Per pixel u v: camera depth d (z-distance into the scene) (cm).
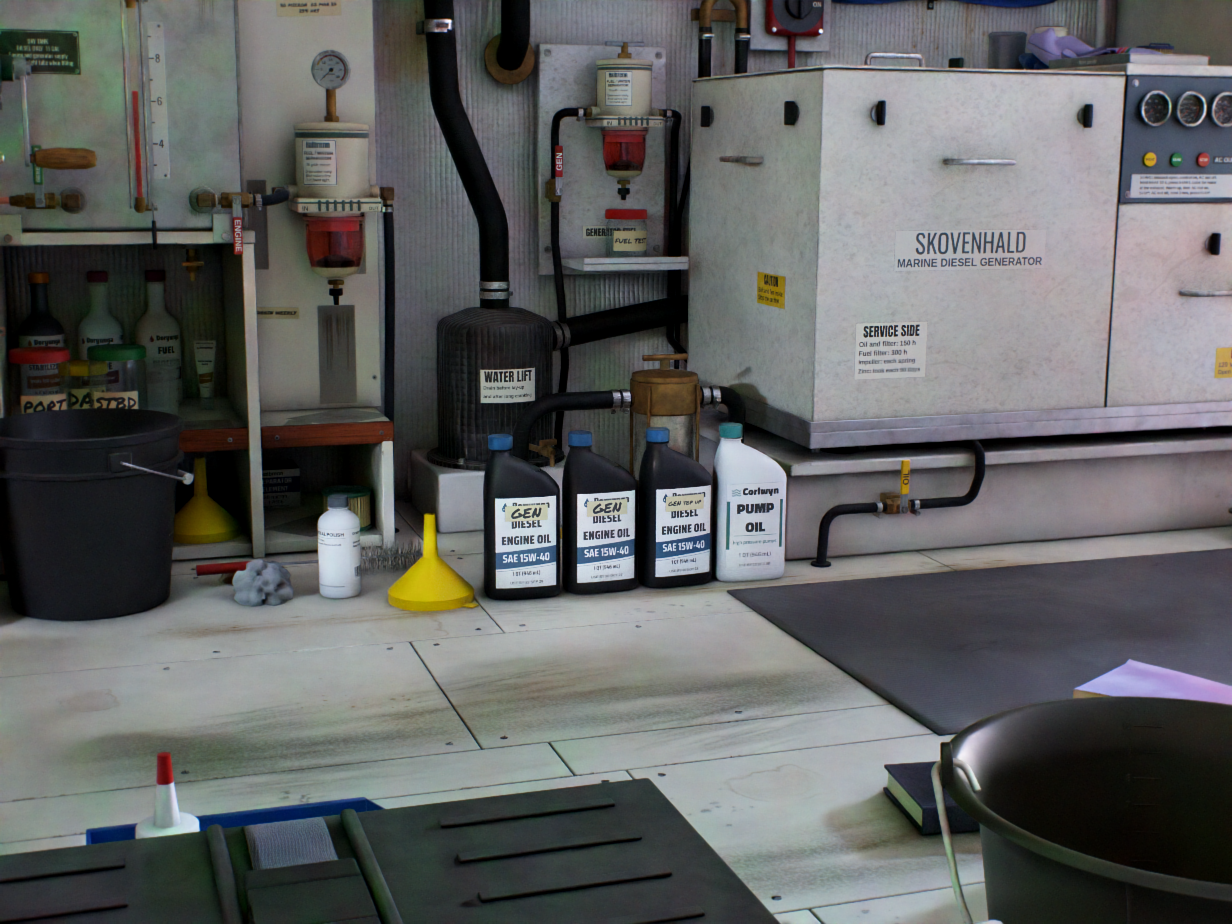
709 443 287.0
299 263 261.3
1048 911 96.0
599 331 289.2
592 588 231.3
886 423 249.2
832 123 237.9
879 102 238.5
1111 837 116.0
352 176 249.3
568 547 230.6
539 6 284.9
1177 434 272.8
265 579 225.0
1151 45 291.9
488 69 281.3
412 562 249.1
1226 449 269.5
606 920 70.1
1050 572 244.7
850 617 220.4
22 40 227.2
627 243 282.1
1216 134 259.0
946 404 252.6
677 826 80.3
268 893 70.1
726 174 273.4
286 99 256.0
